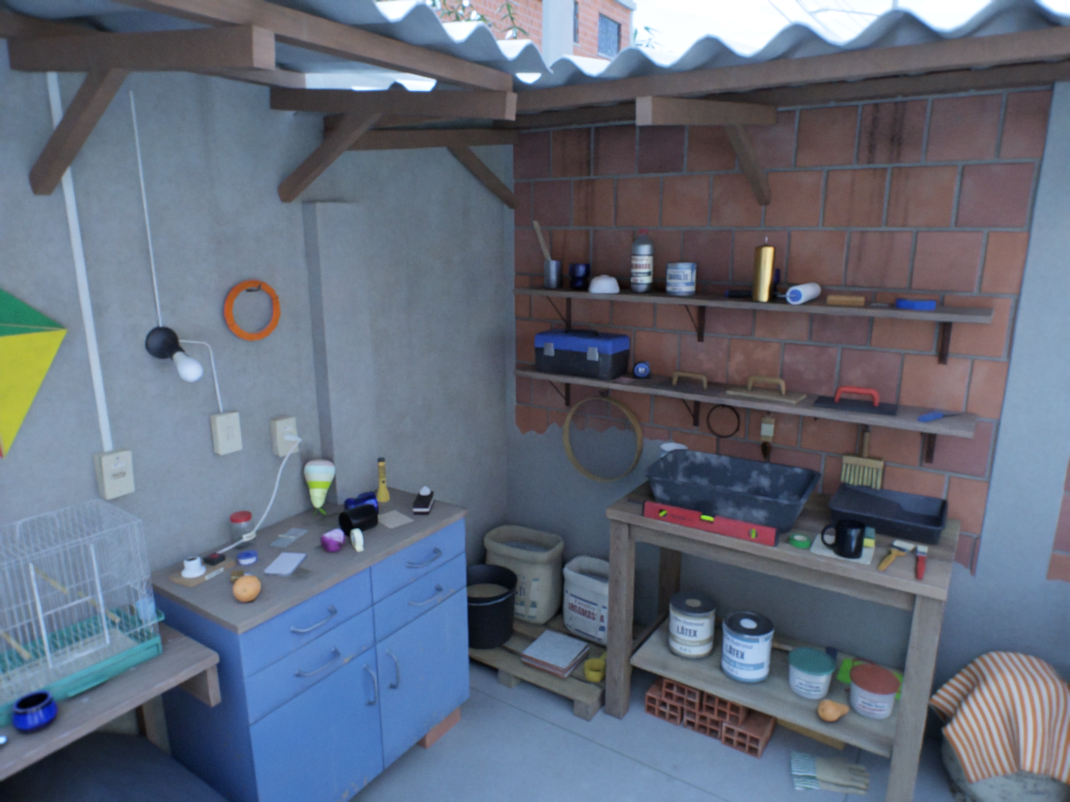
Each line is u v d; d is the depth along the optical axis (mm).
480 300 3081
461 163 2857
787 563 2188
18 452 1676
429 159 2701
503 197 3005
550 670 2783
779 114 2433
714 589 2938
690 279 2563
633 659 2633
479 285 3060
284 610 1837
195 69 1236
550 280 2880
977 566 2373
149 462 1948
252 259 2132
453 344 2969
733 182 2563
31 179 1613
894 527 2225
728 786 2345
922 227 2272
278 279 2218
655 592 3101
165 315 1930
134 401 1890
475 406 3153
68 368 1744
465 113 1729
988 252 2183
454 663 2522
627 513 2429
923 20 1247
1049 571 2265
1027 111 2057
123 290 1829
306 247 2281
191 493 2066
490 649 2958
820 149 2384
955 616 2442
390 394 2699
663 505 2361
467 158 2765
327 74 2263
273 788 1901
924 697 2026
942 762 2444
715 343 2727
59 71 1506
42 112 1625
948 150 2186
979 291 2221
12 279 1620
